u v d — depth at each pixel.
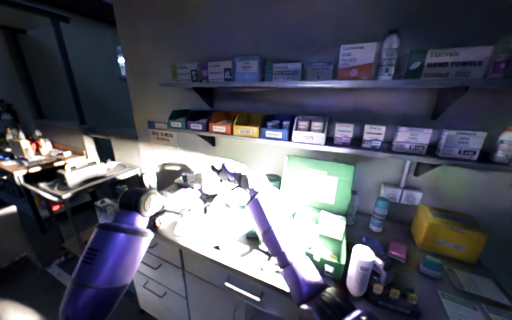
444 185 0.930
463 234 0.775
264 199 0.622
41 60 2.704
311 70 0.892
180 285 0.984
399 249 0.820
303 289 0.473
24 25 2.302
